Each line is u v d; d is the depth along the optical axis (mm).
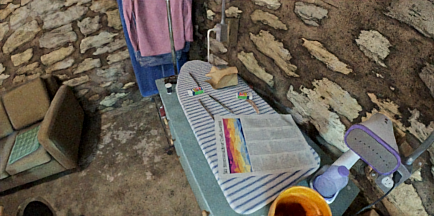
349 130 264
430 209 196
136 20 914
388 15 254
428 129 218
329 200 385
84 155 1379
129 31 938
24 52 921
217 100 582
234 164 391
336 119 514
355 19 344
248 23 802
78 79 1450
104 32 1337
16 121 923
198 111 535
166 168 1365
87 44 1305
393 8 228
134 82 1855
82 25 1169
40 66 1122
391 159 196
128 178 1260
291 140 450
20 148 843
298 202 340
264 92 868
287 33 606
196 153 528
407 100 275
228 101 579
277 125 495
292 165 388
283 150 424
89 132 1612
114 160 1379
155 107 1975
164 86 824
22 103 934
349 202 385
